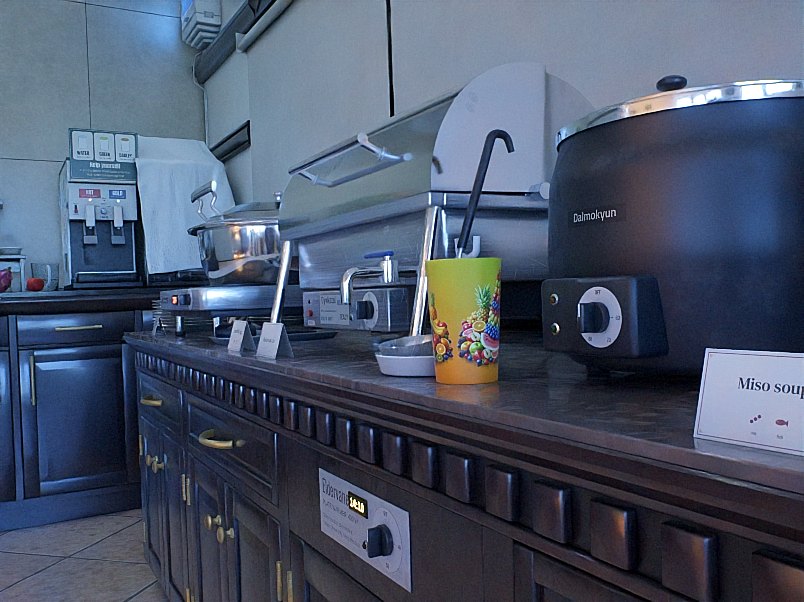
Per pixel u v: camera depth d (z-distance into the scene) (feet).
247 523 4.141
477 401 1.978
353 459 2.820
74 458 9.545
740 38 3.556
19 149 11.290
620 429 1.526
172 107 12.446
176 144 11.038
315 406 3.208
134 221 10.387
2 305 9.096
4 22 11.195
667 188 1.985
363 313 3.596
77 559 8.213
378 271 3.207
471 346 2.335
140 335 6.550
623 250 2.069
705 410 1.414
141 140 10.825
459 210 3.270
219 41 11.115
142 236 10.248
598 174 2.143
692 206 1.950
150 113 12.265
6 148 11.201
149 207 10.023
